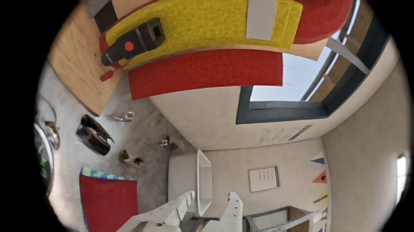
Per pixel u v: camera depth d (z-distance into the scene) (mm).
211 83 157
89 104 98
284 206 775
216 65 146
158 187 346
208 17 86
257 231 439
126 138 231
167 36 99
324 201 699
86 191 59
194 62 142
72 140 58
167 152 479
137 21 64
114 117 183
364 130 418
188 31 99
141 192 242
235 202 76
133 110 267
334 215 523
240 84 159
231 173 975
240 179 944
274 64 145
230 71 151
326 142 987
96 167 110
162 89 156
